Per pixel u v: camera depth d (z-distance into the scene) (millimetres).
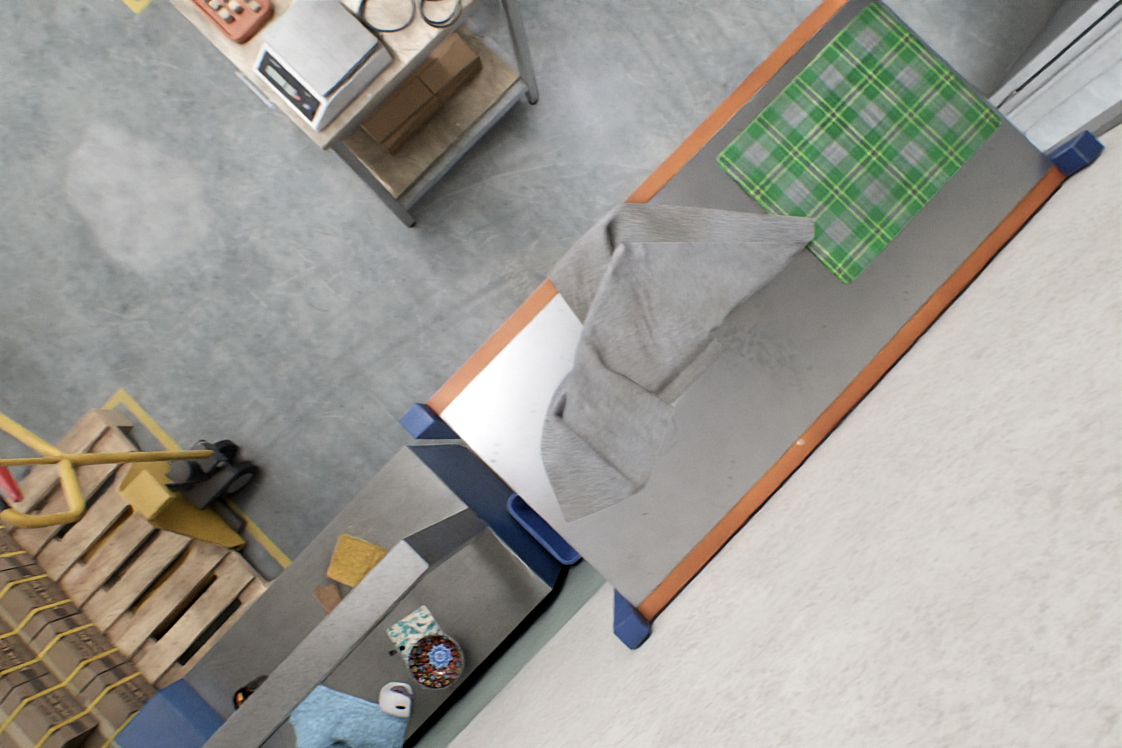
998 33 2660
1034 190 852
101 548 2433
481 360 842
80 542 2433
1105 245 573
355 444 2594
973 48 2657
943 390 630
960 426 532
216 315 2610
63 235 2620
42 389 2598
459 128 2450
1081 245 624
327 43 1727
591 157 2636
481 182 2631
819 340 843
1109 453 344
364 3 1832
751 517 847
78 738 2179
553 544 2135
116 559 2431
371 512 1809
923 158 850
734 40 2655
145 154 2632
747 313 844
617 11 2658
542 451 836
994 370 564
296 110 1787
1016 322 609
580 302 843
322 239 2622
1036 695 262
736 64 2651
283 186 2629
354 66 1729
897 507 511
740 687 488
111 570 2430
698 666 590
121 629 2423
